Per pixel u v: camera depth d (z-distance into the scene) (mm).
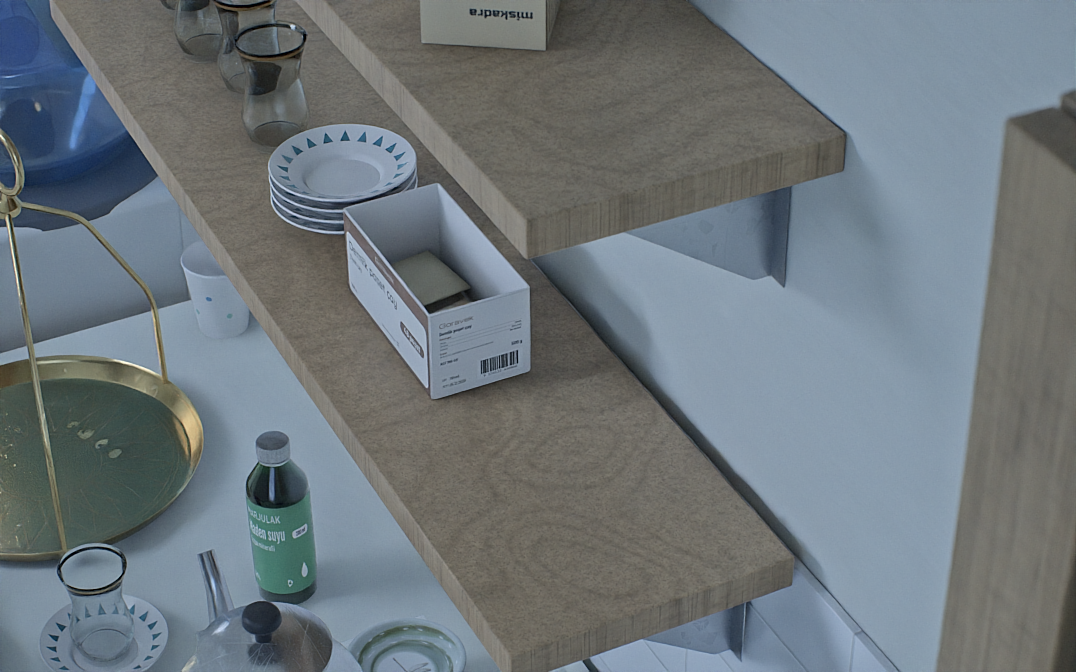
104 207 2352
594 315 1694
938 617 1345
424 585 2030
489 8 1360
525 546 1472
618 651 1805
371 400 1597
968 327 1233
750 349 1479
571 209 1232
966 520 689
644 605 1426
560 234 1237
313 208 1724
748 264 1407
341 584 2031
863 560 1413
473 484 1523
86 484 2142
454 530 1485
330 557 2061
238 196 1811
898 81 1232
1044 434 638
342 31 1410
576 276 1705
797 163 1287
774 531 1514
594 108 1316
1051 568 652
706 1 1407
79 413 2230
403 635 1878
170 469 2160
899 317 1298
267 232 1769
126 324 2353
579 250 1687
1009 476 661
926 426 1301
